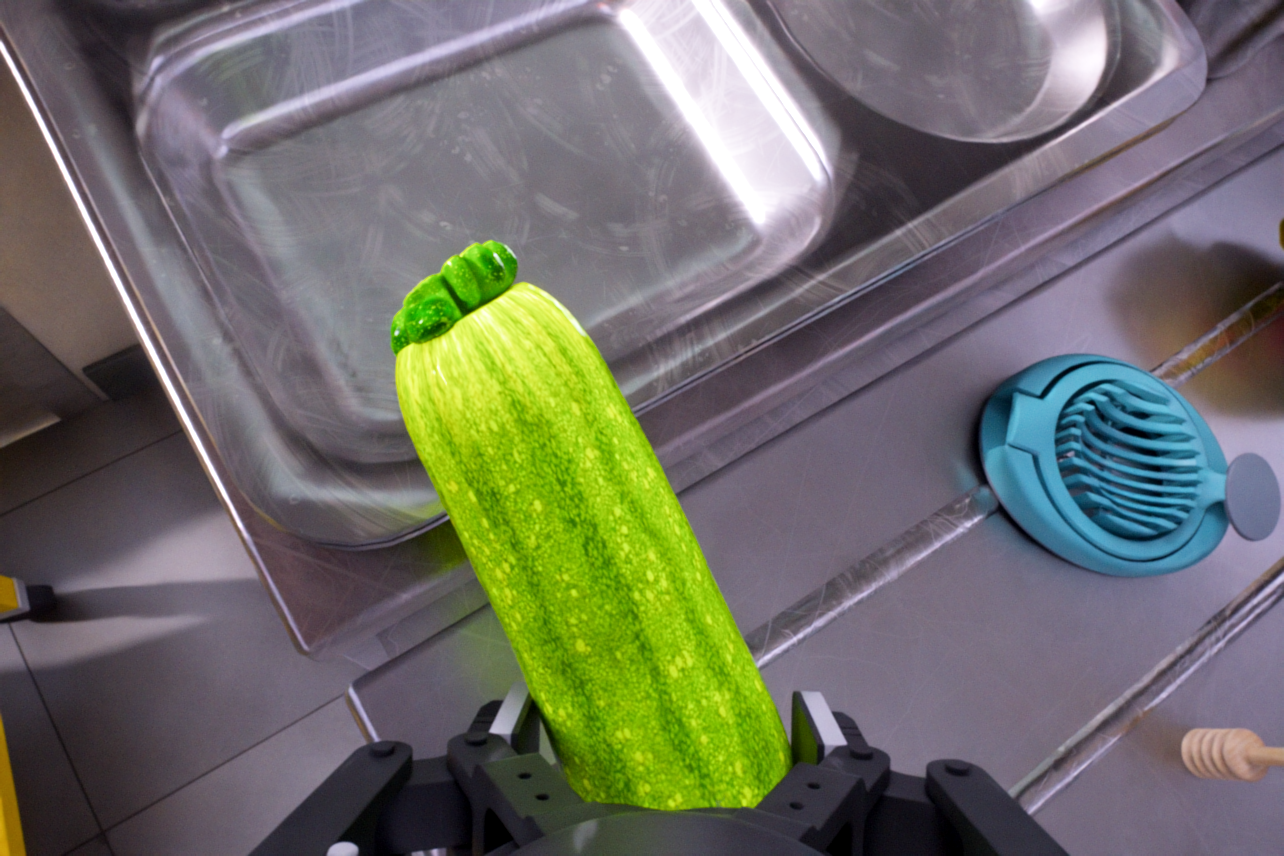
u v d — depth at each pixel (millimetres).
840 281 302
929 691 363
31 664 1045
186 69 287
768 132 326
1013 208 339
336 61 314
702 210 336
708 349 285
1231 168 488
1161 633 391
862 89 367
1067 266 445
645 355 280
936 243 313
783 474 380
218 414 252
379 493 253
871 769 181
